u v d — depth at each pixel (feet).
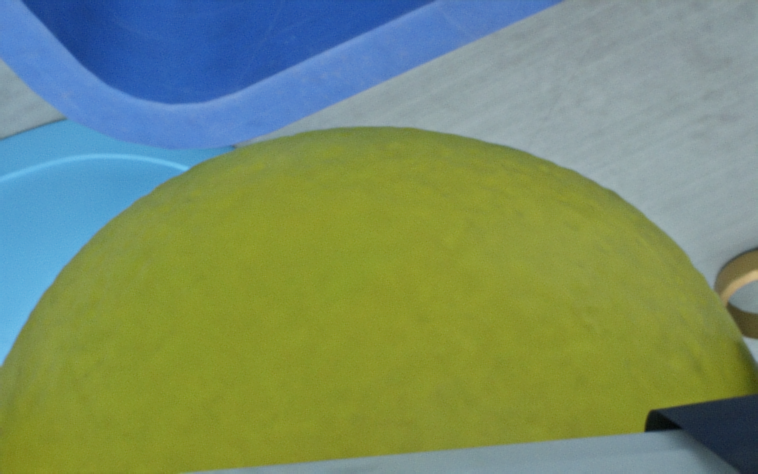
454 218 0.541
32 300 1.239
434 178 0.554
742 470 0.378
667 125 1.293
